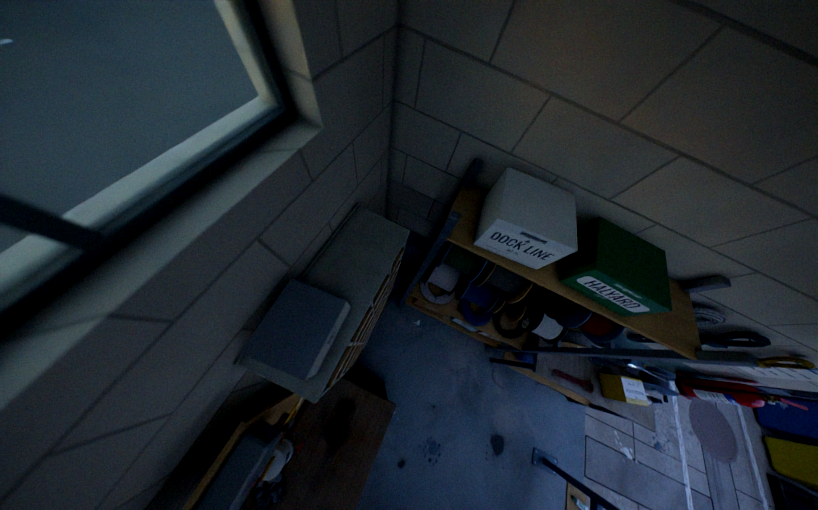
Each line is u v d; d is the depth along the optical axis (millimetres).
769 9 393
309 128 537
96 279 320
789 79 443
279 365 560
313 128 539
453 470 1932
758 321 983
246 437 615
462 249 1118
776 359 1071
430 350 2337
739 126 526
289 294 640
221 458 574
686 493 2186
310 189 613
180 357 457
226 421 773
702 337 1176
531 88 639
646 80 530
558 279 862
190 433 608
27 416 273
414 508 1780
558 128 694
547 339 1523
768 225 667
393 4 579
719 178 625
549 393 2368
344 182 783
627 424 2376
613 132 642
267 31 397
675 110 551
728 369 1396
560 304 1119
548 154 773
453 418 2104
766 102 480
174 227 373
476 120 781
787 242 683
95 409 346
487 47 604
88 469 379
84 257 310
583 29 506
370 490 1779
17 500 303
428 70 713
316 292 656
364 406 1301
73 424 326
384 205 1460
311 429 1211
